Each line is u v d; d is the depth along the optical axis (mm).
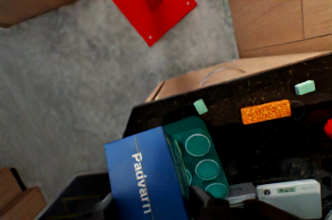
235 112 442
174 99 446
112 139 1506
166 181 111
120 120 1452
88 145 1545
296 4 577
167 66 1301
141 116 467
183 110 452
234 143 465
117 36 1273
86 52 1323
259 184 492
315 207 472
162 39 1252
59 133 1536
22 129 1559
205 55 1257
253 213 81
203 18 1192
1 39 1353
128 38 1270
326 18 489
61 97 1442
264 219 74
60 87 1419
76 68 1364
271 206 83
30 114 1511
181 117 458
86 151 1564
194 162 373
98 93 1401
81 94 1417
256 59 846
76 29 1284
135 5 1196
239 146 466
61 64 1364
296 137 446
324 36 508
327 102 416
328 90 409
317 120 430
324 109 421
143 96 1380
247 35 980
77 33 1291
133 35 1262
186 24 1212
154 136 123
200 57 1264
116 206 112
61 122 1506
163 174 113
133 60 1309
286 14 632
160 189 110
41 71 1396
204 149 353
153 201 109
